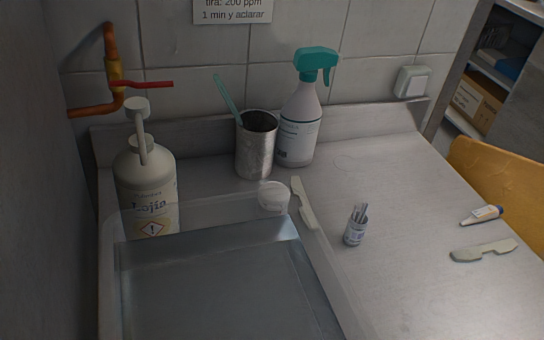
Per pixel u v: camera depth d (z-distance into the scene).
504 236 0.825
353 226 0.736
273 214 0.775
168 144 0.874
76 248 0.656
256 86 0.870
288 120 0.844
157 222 0.663
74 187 0.708
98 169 0.861
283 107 0.849
